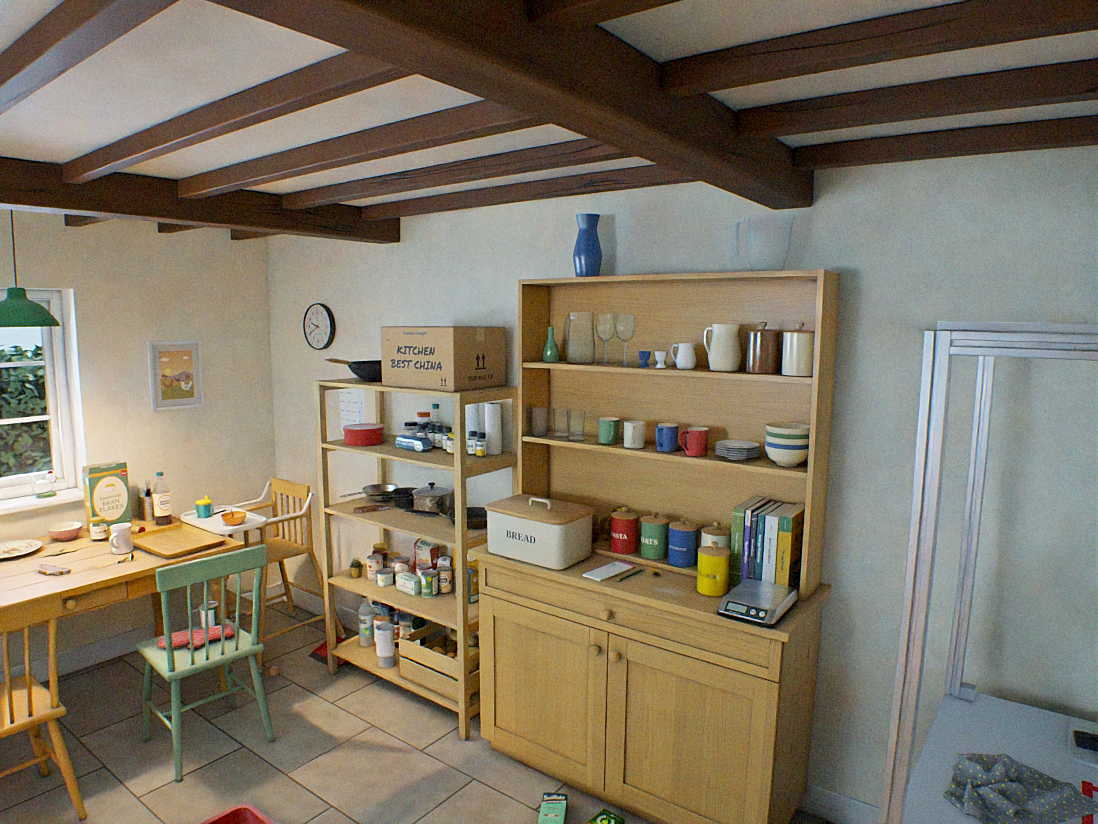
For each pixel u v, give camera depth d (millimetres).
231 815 1721
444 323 3368
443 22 924
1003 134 1760
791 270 2156
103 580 2764
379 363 3490
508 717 2767
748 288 2437
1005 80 1376
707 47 1328
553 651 2591
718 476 2580
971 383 2078
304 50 1343
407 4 872
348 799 2594
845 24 1192
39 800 2500
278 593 4442
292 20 858
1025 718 1854
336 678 3502
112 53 1321
